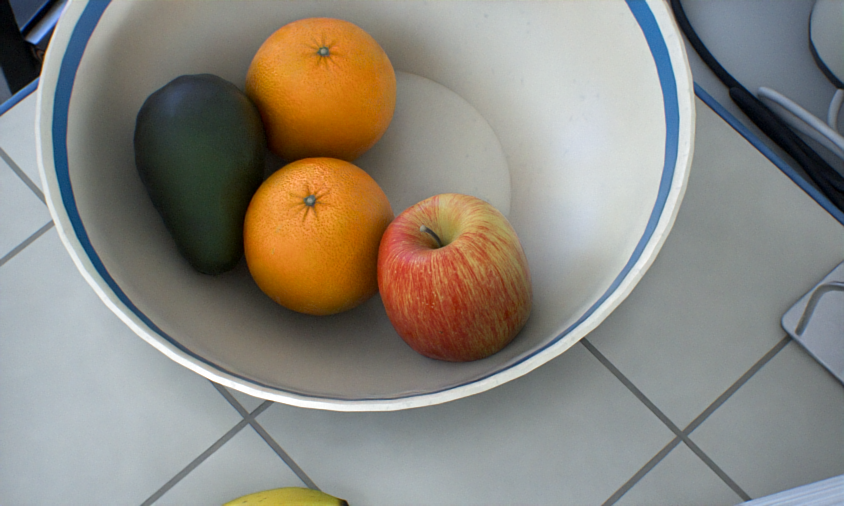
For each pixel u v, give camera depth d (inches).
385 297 34.57
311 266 34.71
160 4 37.52
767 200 38.38
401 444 36.08
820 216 38.23
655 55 35.90
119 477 35.77
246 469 35.85
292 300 35.37
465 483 35.76
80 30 35.83
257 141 35.87
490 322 34.20
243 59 38.58
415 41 39.08
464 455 36.00
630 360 36.86
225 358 34.51
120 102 36.96
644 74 36.28
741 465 35.94
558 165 37.55
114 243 35.29
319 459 35.95
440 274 33.65
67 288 37.45
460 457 35.98
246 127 35.66
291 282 34.99
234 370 33.72
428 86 39.10
